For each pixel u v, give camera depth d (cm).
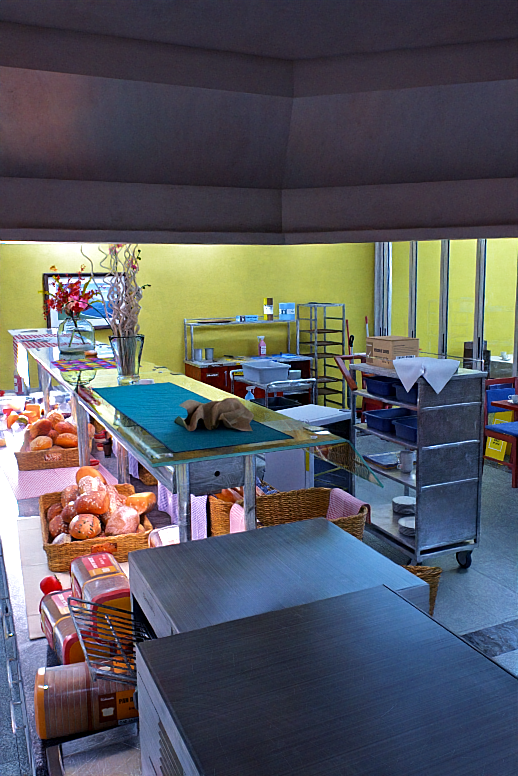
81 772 118.8
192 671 78.3
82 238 180.9
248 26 152.1
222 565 118.4
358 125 183.1
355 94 174.0
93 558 167.9
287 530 134.5
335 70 173.8
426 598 109.9
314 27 153.4
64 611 164.4
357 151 191.7
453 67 166.9
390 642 83.9
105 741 125.8
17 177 178.1
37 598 196.3
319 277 840.1
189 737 67.0
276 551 124.1
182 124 176.0
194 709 71.3
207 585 110.6
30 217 180.9
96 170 182.9
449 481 391.4
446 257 743.1
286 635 86.0
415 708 70.9
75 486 255.6
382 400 407.7
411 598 108.5
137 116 169.9
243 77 171.0
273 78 174.4
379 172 198.0
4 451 372.5
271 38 159.8
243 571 115.7
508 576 402.2
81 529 218.4
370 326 881.5
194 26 151.6
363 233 199.8
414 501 448.8
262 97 174.6
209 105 172.5
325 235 202.6
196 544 128.1
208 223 201.8
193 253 768.3
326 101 177.1
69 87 157.2
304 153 194.9
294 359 774.1
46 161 175.6
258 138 187.5
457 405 385.2
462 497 397.3
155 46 161.0
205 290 780.4
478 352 708.3
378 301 876.2
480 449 396.9
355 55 172.0
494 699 72.2
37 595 198.2
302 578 112.6
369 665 78.9
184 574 115.0
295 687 74.9
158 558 121.8
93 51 155.4
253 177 201.5
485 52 164.6
